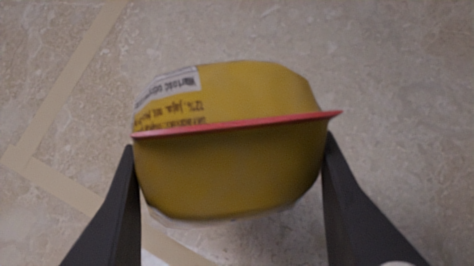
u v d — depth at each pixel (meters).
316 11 0.466
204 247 0.455
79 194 0.492
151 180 0.217
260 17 0.478
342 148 0.441
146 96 0.220
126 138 0.490
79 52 0.518
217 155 0.210
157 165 0.214
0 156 0.520
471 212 0.408
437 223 0.413
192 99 0.215
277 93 0.213
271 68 0.219
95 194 0.488
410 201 0.421
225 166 0.212
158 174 0.215
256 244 0.445
